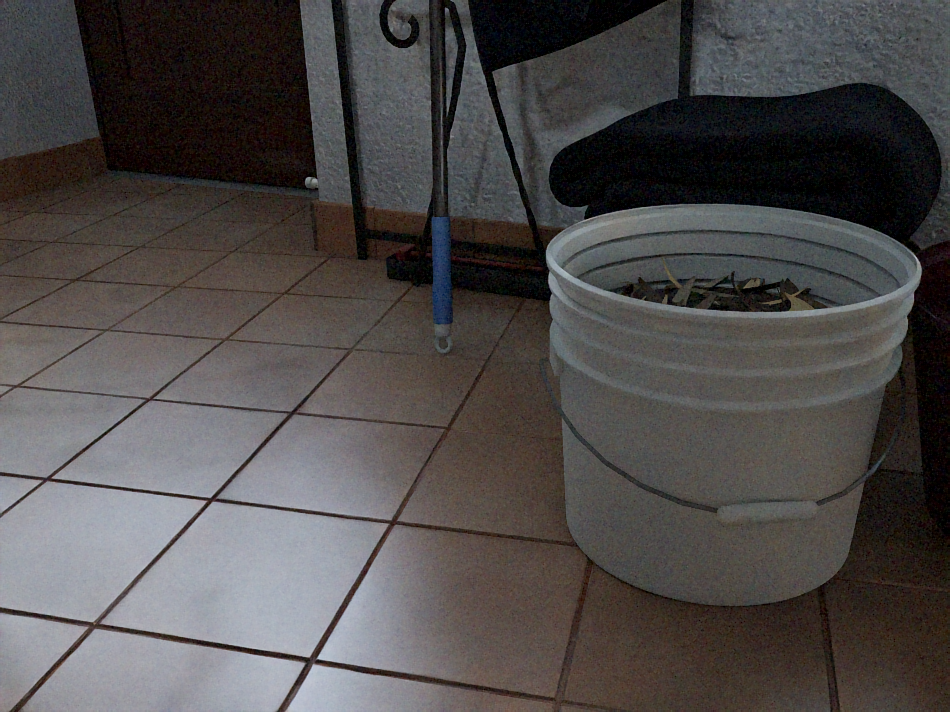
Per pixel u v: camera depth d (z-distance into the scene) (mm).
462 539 892
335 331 1388
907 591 804
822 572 804
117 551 890
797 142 1000
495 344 1325
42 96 2249
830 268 888
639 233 935
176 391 1213
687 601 796
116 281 1629
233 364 1288
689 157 1090
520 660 739
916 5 1188
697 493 746
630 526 793
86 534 918
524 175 1522
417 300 1501
